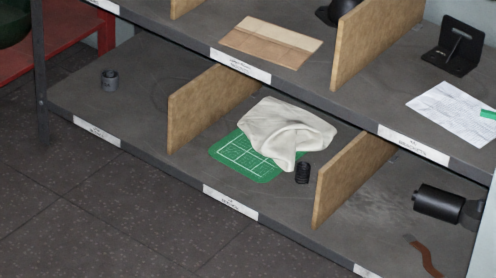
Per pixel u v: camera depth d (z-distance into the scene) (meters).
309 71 2.107
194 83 2.398
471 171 1.913
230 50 2.147
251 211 2.323
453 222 2.295
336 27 2.243
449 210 2.286
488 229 1.723
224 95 2.539
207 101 2.482
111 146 2.678
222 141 2.493
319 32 2.226
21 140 2.670
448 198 2.294
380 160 2.440
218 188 2.362
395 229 2.296
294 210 2.322
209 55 2.171
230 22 2.232
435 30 2.268
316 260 2.404
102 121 2.525
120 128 2.509
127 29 2.907
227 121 2.561
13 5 2.817
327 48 2.179
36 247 2.369
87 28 2.764
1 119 2.733
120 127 2.512
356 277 2.370
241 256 2.397
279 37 2.191
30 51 2.660
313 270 2.378
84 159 2.629
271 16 2.264
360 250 2.235
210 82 2.457
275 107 2.613
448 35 2.182
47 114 2.604
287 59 2.127
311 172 2.430
